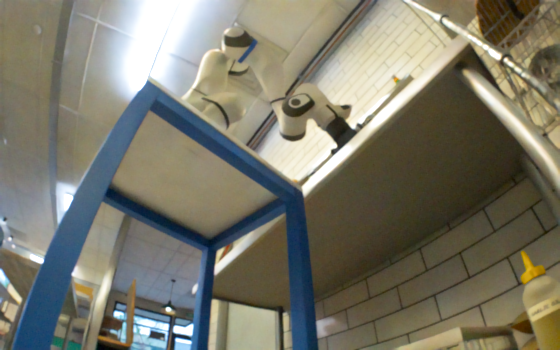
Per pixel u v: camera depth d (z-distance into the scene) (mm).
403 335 926
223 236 804
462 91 547
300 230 599
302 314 473
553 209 550
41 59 2211
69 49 2196
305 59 2486
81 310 3810
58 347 2599
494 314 669
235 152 563
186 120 494
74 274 6263
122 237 3978
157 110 474
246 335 2031
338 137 882
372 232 970
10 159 3205
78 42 2160
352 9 2115
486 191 819
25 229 4675
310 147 2134
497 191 813
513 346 479
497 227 772
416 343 429
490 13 658
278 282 1272
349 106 894
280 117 930
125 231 4066
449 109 586
